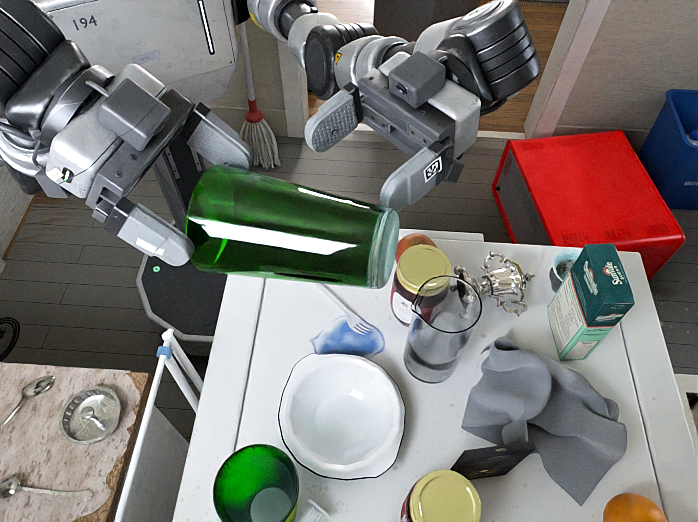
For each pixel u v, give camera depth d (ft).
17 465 2.416
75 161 1.143
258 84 7.010
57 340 5.906
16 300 6.174
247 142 7.007
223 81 3.278
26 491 2.356
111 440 2.481
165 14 2.769
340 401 2.450
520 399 2.230
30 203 6.946
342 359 2.433
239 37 6.448
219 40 3.019
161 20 2.784
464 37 1.485
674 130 6.350
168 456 3.072
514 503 2.241
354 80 2.165
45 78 1.166
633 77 6.552
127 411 2.556
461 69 1.444
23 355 5.804
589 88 6.726
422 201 7.061
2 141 1.674
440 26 1.691
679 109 6.734
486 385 2.370
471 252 2.940
